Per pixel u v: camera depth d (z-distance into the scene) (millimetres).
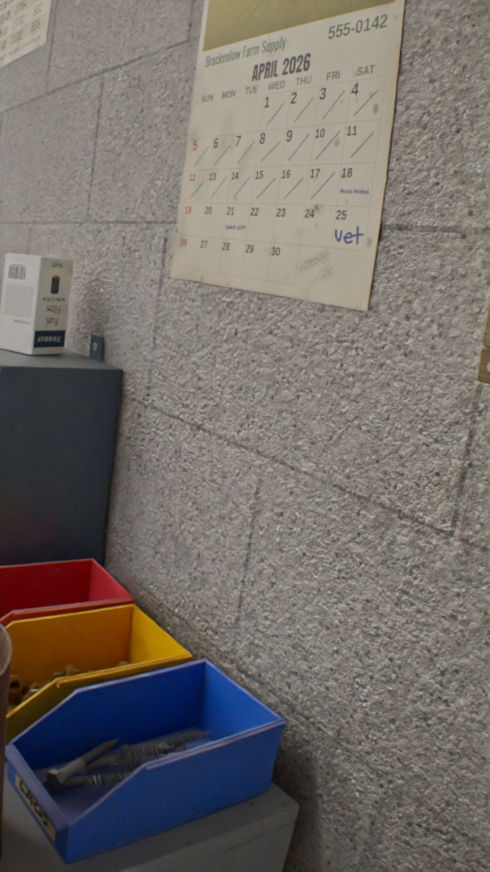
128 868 456
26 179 1152
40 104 1116
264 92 644
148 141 825
